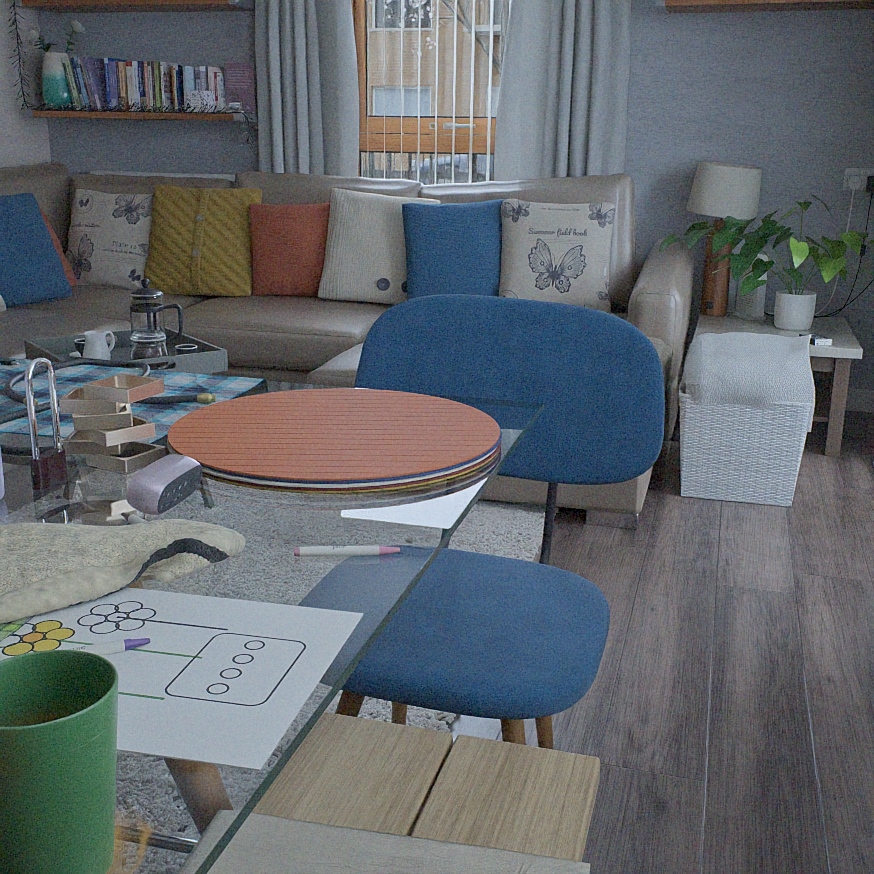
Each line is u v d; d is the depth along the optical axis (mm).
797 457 3211
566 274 3961
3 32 4747
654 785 1867
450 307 1667
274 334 3839
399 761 1143
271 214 4245
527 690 1284
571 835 1028
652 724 2058
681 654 2336
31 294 4062
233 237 4314
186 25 4779
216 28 4745
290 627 783
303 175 4419
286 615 803
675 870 1655
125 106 4741
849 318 4346
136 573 843
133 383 1169
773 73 4185
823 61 4127
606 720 2069
